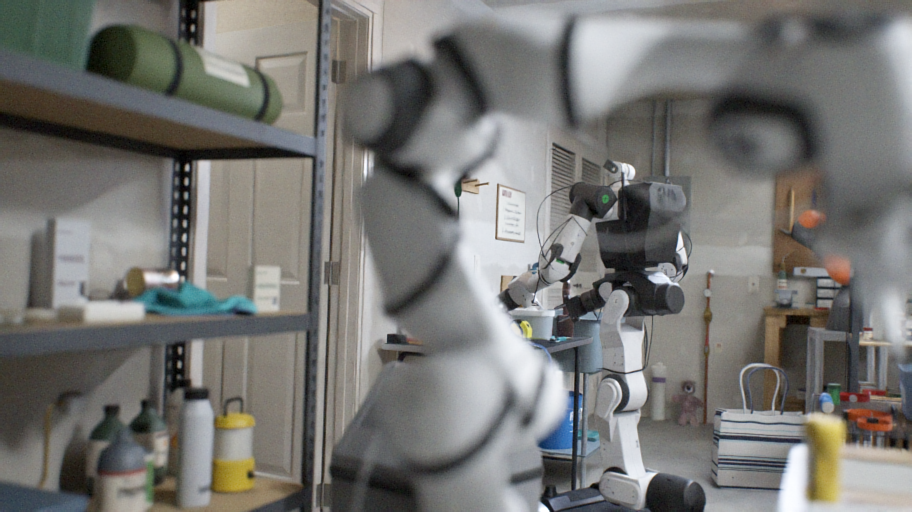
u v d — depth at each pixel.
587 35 0.834
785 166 0.701
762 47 0.766
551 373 0.972
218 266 3.489
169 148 2.255
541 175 5.243
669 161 6.481
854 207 0.689
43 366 1.943
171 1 2.289
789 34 0.760
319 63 2.141
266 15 3.976
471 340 0.948
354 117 0.902
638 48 0.848
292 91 3.333
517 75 0.846
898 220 0.658
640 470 3.224
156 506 1.883
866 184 0.676
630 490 3.102
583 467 4.215
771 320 5.682
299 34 3.321
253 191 3.420
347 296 3.234
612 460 3.235
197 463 1.880
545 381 0.940
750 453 4.356
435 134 0.925
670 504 2.998
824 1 4.112
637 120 6.645
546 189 5.298
